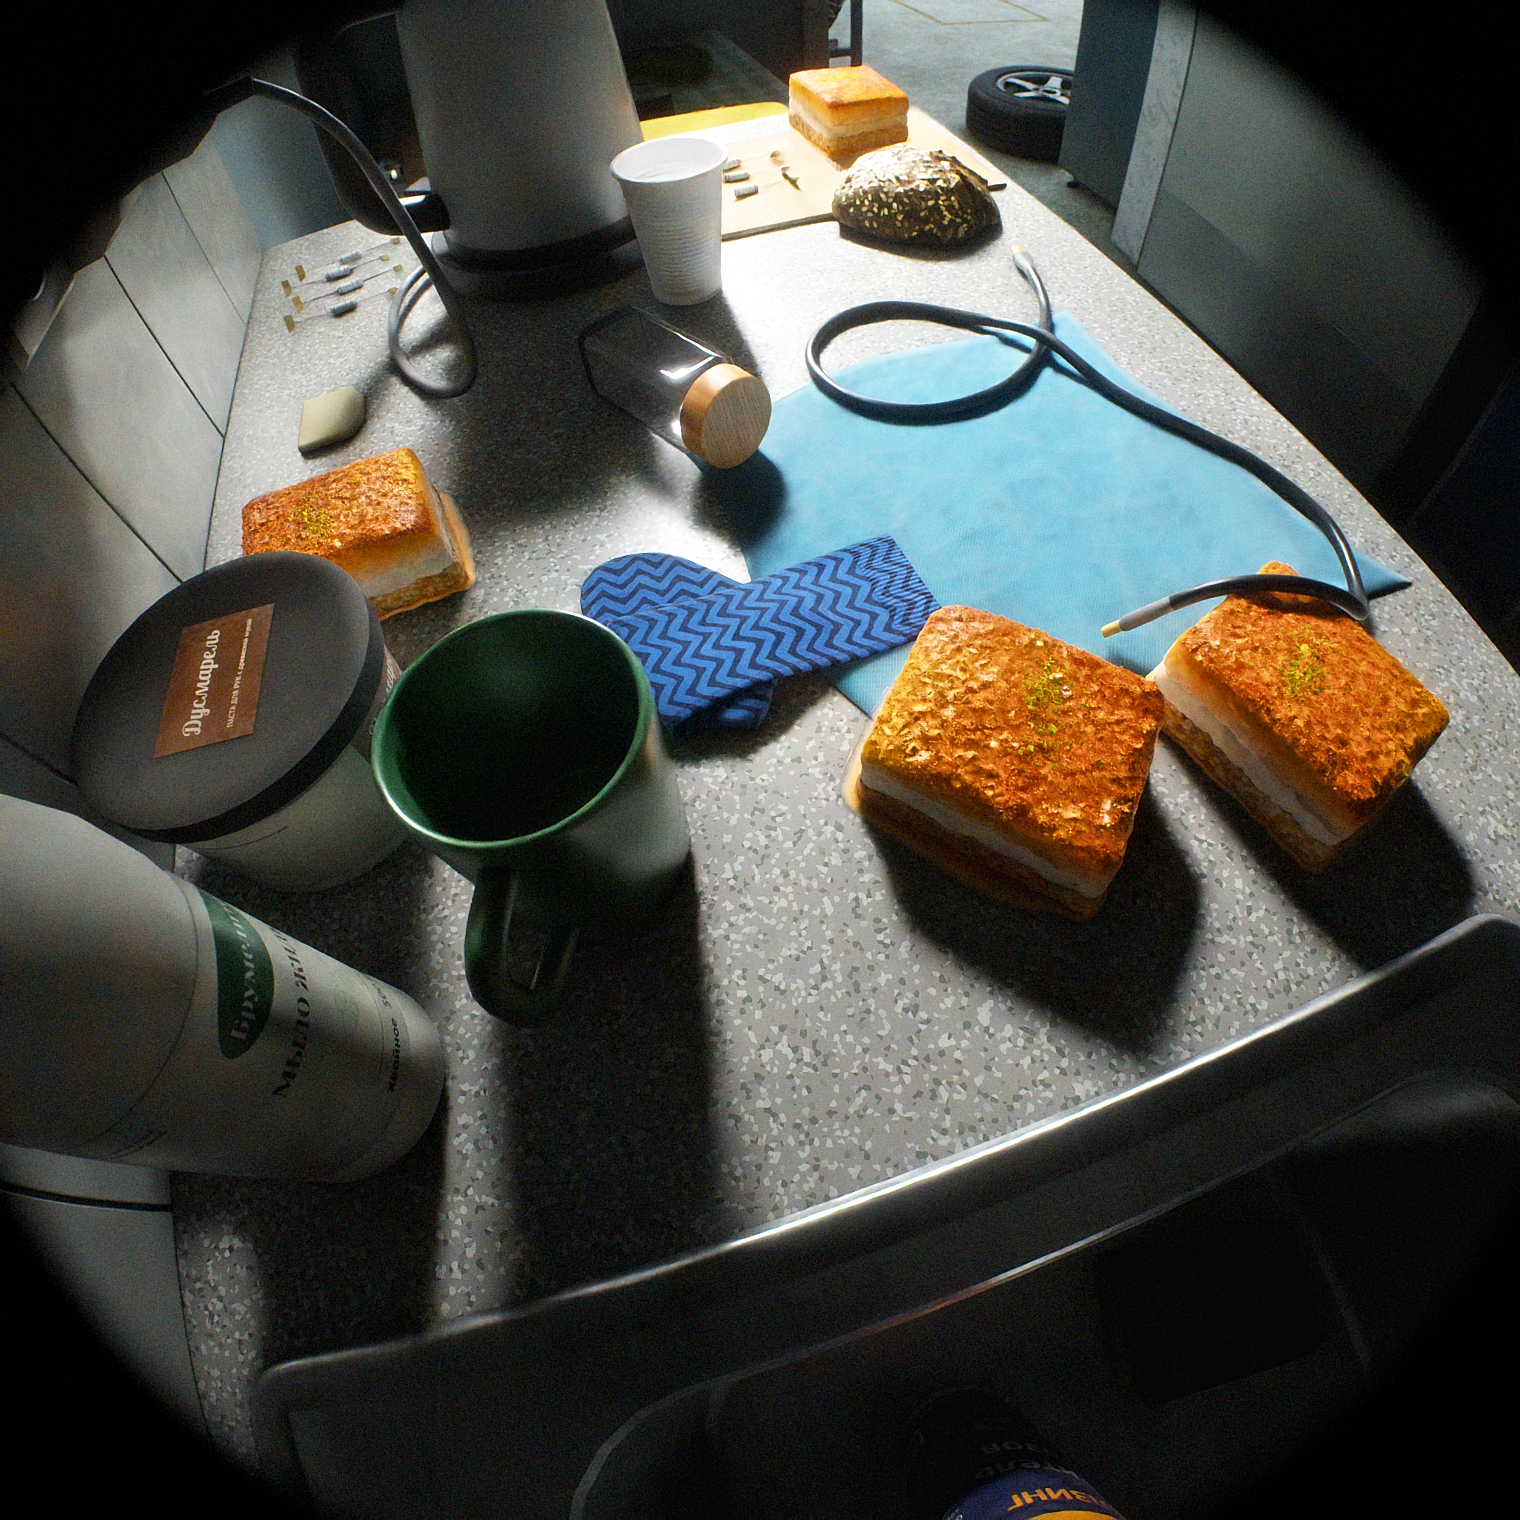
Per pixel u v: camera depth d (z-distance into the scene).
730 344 0.450
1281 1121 0.229
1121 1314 0.318
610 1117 0.248
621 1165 0.240
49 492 0.273
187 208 0.444
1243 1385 0.318
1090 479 0.374
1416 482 1.593
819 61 1.384
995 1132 0.238
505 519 0.388
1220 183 1.627
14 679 0.236
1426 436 1.672
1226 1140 0.228
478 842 0.195
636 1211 0.233
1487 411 1.162
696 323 0.465
